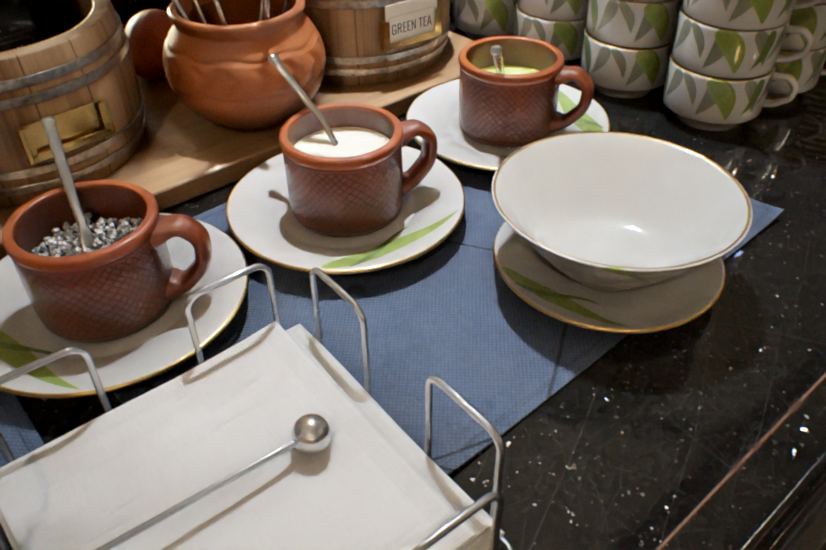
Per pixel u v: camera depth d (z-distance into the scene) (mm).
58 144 462
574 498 375
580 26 738
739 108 639
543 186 521
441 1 703
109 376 418
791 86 638
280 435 363
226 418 372
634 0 652
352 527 325
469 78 603
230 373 395
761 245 536
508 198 487
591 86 603
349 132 553
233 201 552
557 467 389
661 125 677
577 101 677
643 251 503
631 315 462
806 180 602
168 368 421
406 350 454
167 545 319
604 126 635
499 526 307
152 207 445
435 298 492
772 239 541
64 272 410
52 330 446
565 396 427
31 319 466
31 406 427
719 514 367
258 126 619
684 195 506
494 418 412
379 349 455
